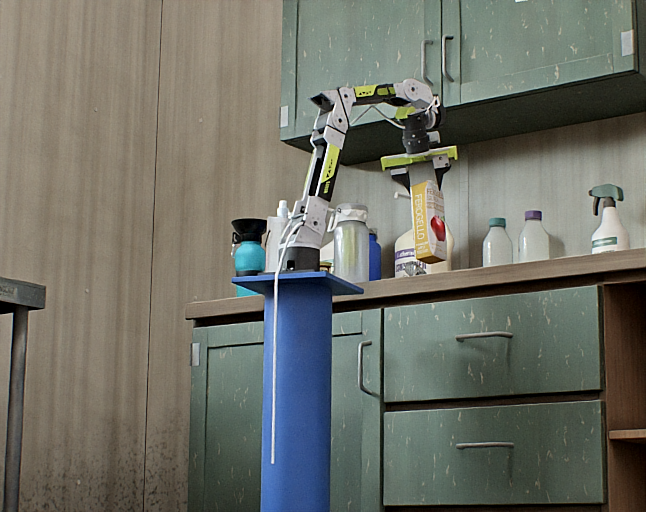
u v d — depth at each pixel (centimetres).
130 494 448.2
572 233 375.6
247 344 358.8
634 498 304.2
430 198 340.8
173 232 465.2
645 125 368.0
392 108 378.3
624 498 300.2
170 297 460.9
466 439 314.9
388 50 383.3
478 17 367.1
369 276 388.3
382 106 380.4
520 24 358.9
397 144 401.9
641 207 364.6
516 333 311.9
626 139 370.6
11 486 337.0
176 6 483.1
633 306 314.9
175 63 478.5
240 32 462.5
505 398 313.3
